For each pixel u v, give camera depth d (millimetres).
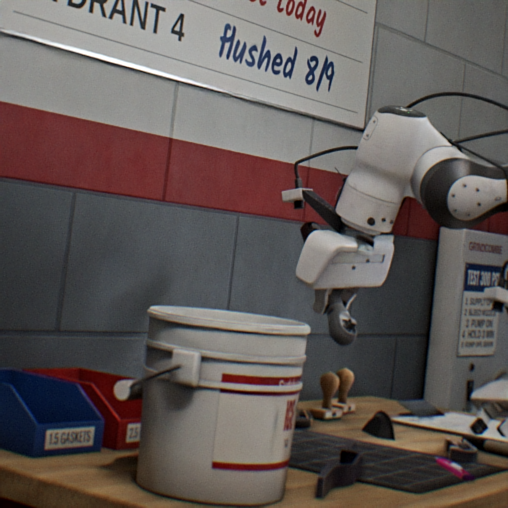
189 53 2003
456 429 2044
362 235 1896
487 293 1721
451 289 2675
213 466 1287
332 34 2360
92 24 1816
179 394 1306
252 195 2156
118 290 1870
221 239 2083
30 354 1717
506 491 1566
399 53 2586
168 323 1329
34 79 1725
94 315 1826
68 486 1297
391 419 2098
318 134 2329
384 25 2533
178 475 1293
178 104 1988
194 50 2014
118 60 1864
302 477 1499
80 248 1802
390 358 2564
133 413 1673
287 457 1347
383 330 2538
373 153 1816
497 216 2995
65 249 1776
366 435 1911
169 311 1441
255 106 2162
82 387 1582
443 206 1750
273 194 2208
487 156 2945
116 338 1866
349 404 2150
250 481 1297
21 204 1705
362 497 1411
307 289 2301
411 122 1812
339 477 1456
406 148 1813
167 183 1966
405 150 1812
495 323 2821
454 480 1568
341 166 2398
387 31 2543
